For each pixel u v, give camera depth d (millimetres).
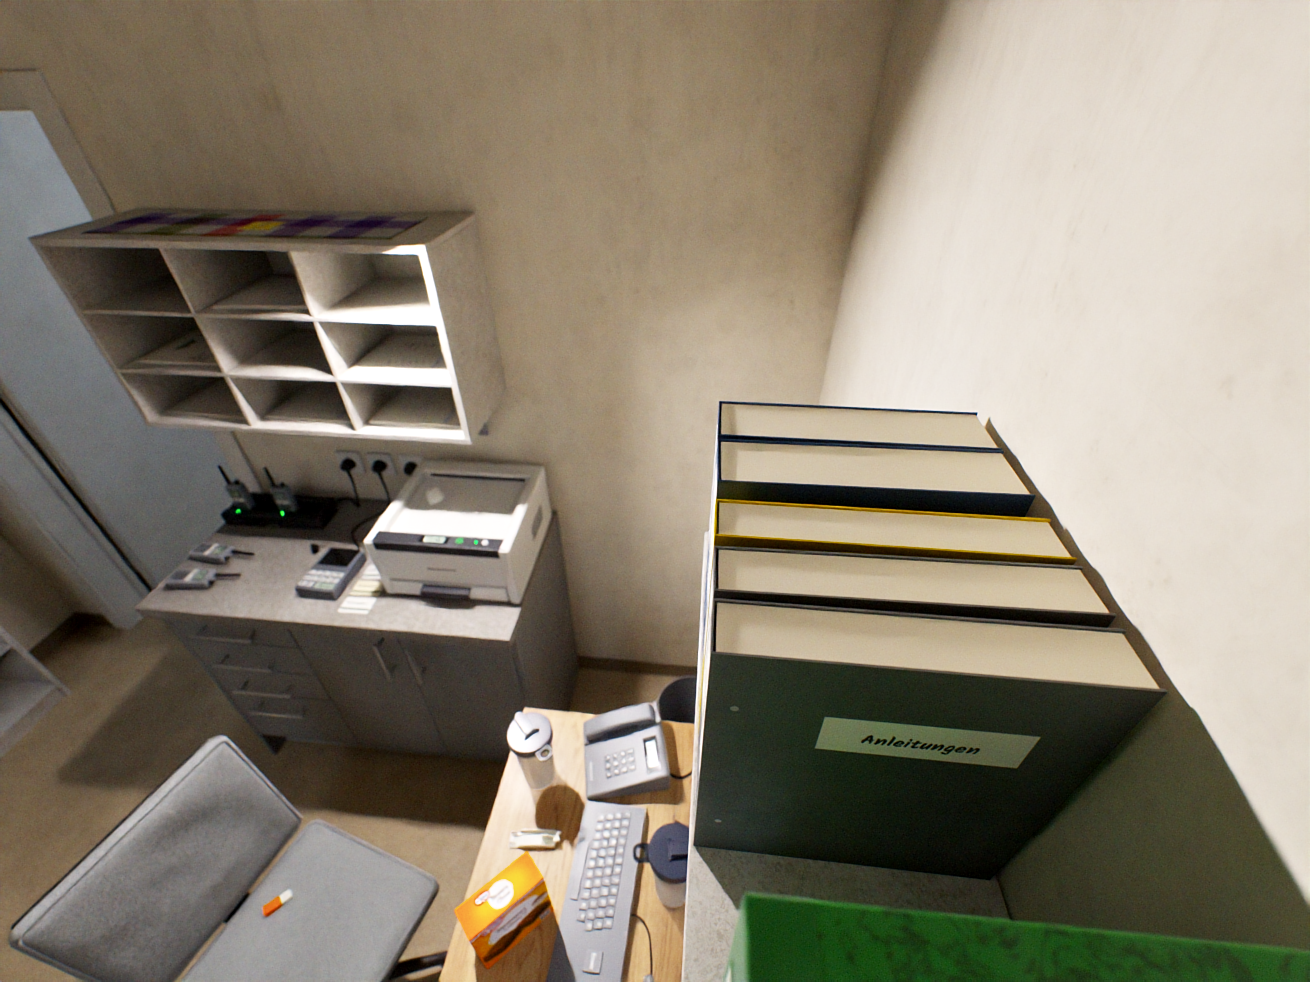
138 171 1435
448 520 1645
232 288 1419
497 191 1372
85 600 2627
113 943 1172
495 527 1619
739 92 1203
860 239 1260
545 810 1344
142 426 2681
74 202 2342
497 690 1769
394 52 1226
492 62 1218
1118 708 377
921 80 925
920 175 903
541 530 1807
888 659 386
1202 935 340
